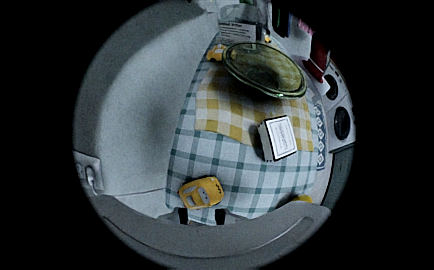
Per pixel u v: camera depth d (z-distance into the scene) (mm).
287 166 157
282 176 154
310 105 171
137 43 102
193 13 197
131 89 166
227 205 160
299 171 145
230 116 202
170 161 202
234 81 224
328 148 712
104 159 100
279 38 635
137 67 155
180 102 417
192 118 217
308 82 289
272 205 140
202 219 157
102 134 99
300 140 161
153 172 289
